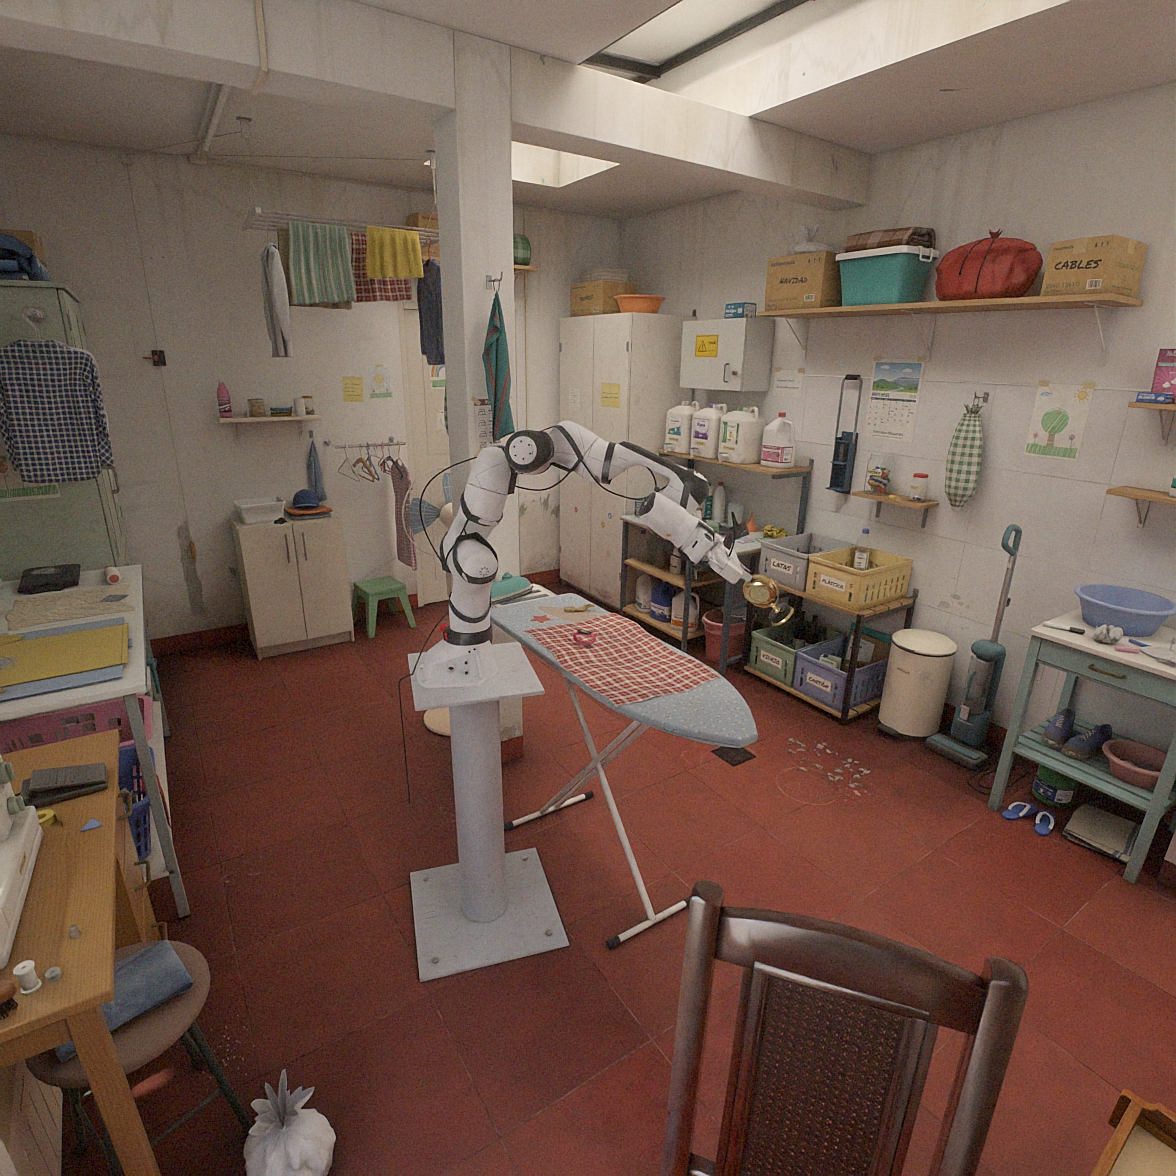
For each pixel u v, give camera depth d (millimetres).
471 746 1880
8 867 1156
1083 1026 1786
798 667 3523
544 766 2943
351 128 2937
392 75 1972
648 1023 1793
